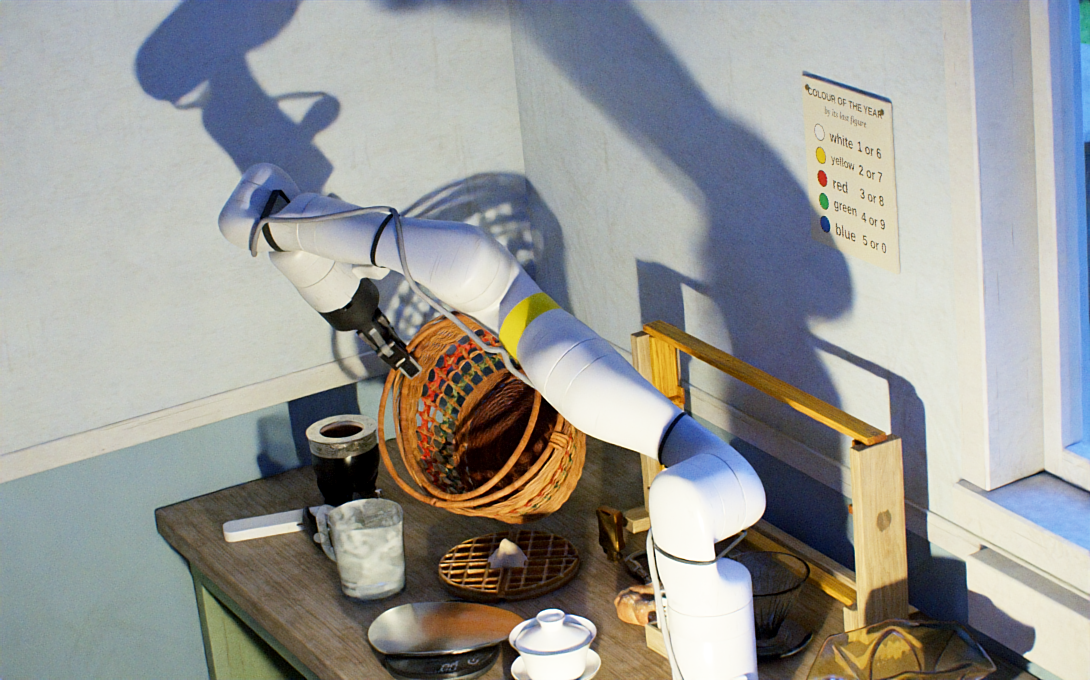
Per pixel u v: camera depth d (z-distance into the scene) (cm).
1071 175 282.0
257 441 365.5
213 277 355.6
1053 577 284.8
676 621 279.4
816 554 320.8
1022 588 284.5
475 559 331.8
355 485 352.0
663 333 328.3
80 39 337.2
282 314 362.2
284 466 368.7
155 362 354.7
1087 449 290.7
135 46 341.2
